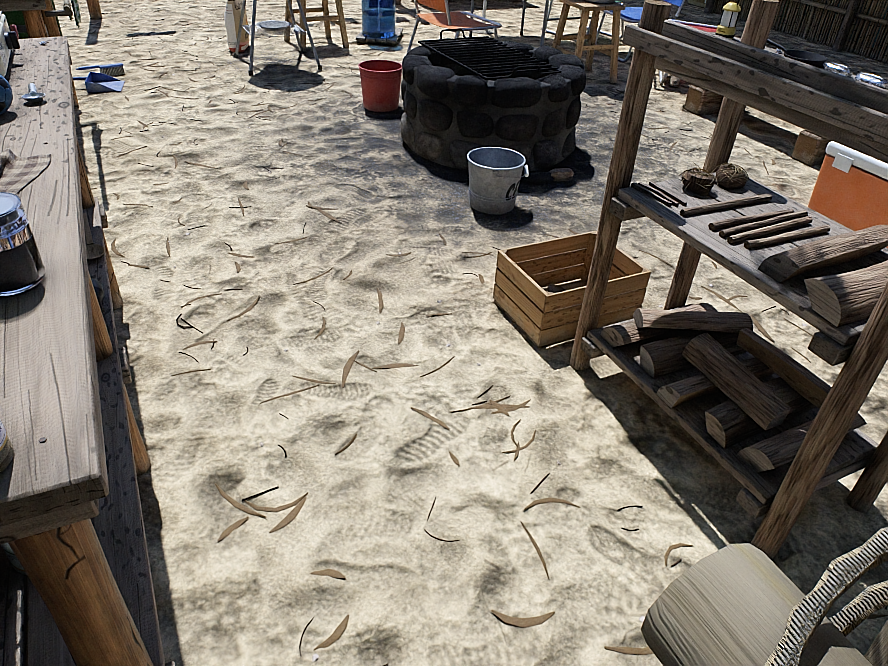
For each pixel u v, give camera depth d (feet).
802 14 20.414
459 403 6.151
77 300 2.532
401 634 4.316
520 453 5.678
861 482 5.237
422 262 8.207
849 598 4.671
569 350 6.882
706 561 0.428
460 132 10.182
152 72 14.246
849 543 5.072
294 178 10.034
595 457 5.686
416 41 17.576
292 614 4.393
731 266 4.536
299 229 8.744
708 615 0.408
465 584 4.638
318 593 4.528
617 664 4.221
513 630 4.383
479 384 6.408
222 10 19.719
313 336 6.883
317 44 16.794
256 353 6.595
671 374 5.798
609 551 4.914
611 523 5.118
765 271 4.393
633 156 5.330
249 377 6.298
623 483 5.456
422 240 8.666
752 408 5.069
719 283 8.160
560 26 14.901
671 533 5.070
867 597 0.477
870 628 4.487
